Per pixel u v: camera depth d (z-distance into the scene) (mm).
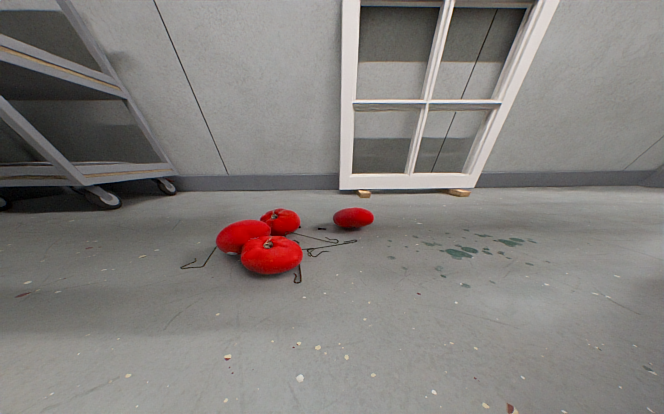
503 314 215
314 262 326
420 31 649
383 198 832
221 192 1014
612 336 188
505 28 651
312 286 265
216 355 173
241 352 175
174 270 305
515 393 143
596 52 703
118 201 688
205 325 204
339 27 636
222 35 641
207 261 332
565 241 398
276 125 842
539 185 1102
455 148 942
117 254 359
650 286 259
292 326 202
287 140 888
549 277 280
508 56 674
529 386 148
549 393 143
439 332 194
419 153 953
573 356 169
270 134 867
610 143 949
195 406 137
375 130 870
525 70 652
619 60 722
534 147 951
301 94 764
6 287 268
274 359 169
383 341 185
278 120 828
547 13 574
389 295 246
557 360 166
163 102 768
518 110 831
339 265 316
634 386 147
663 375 154
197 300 240
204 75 713
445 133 889
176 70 700
